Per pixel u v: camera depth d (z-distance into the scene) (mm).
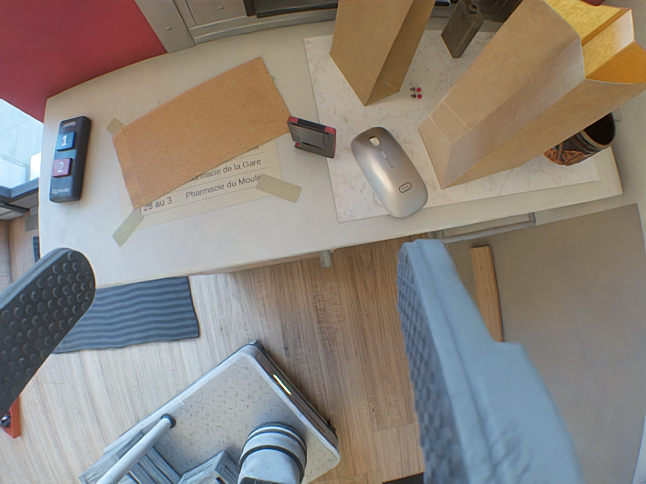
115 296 1258
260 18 365
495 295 901
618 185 391
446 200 375
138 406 1220
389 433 1252
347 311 1297
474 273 1018
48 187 360
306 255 905
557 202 382
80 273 95
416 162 378
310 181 372
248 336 1273
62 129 348
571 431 559
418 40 277
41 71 311
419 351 63
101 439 1189
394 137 366
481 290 983
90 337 1234
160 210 362
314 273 1307
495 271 906
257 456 780
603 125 315
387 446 1245
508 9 373
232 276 1294
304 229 367
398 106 384
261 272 1300
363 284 1309
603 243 472
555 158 362
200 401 981
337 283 1306
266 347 1272
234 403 985
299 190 370
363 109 382
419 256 75
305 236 366
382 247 1326
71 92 374
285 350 1273
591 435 487
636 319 396
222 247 362
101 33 299
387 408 1263
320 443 982
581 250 537
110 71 377
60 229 355
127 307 1257
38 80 324
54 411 1187
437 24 402
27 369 66
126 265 355
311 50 388
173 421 963
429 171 377
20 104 350
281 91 382
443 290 62
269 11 355
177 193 365
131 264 356
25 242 1264
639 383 375
